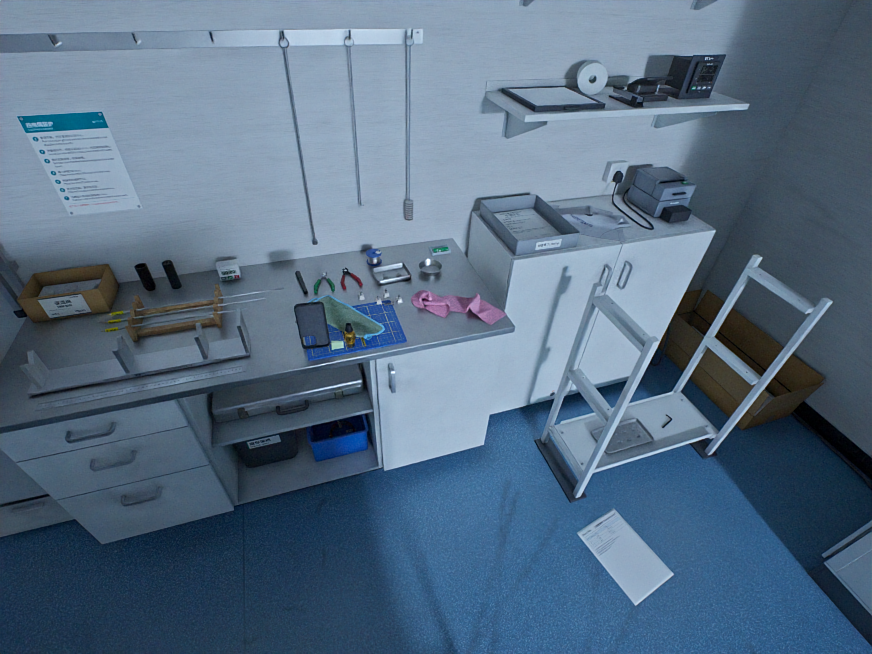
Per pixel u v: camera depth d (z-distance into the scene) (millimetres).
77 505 1384
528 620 1500
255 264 1655
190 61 1210
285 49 1233
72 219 1368
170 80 1223
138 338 1330
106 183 1332
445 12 1324
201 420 1400
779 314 2232
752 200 2259
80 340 1315
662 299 1926
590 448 1865
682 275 1861
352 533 1703
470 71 1455
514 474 1920
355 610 1505
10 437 1144
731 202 2252
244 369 1248
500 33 1409
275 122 1373
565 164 1799
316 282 1560
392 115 1468
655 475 1938
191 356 1262
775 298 2237
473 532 1722
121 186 1350
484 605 1530
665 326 2071
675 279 1864
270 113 1353
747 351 2380
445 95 1480
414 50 1365
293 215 1583
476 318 1458
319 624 1469
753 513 1817
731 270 2443
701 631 1489
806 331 1511
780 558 1681
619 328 1378
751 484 1919
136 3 1100
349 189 1586
